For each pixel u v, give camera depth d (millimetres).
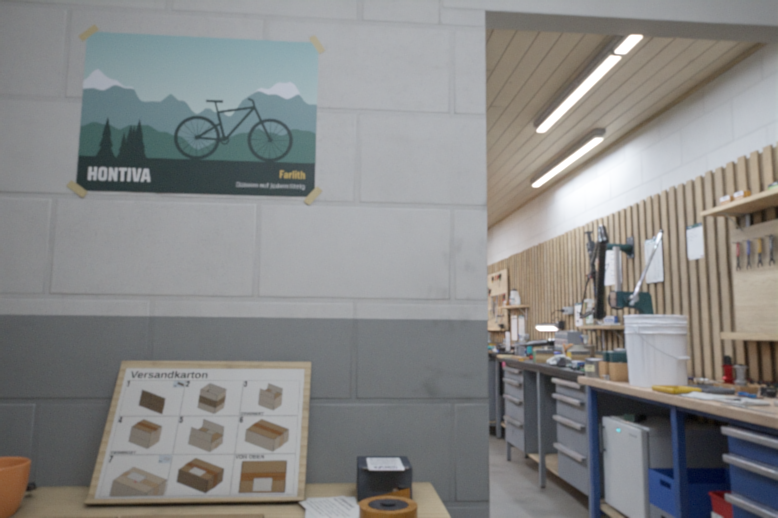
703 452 2976
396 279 1496
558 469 4015
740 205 2878
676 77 3517
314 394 1445
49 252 1435
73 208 1450
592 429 3410
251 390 1378
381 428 1449
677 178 3829
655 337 2875
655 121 4115
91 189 1458
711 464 2972
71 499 1264
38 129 1466
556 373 4101
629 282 4325
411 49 1572
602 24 1674
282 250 1481
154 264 1450
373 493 1265
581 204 5365
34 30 1494
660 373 2855
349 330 1470
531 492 4243
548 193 6236
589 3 1631
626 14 1637
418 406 1463
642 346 2910
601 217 4816
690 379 3201
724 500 2320
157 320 1435
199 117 1502
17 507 1161
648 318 2898
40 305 1417
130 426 1308
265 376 1400
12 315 1409
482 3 1605
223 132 1502
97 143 1473
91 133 1474
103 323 1424
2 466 1211
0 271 1418
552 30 1710
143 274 1445
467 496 1447
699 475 2891
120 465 1259
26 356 1400
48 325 1413
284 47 1543
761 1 1677
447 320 1494
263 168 1500
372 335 1474
